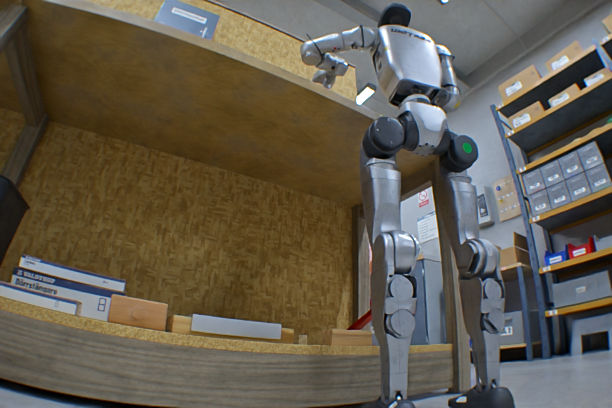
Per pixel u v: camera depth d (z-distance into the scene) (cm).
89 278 61.2
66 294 57.3
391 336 56.0
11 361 36.7
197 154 120.3
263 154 119.3
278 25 282.7
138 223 105.4
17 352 37.9
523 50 254.2
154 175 114.3
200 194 121.5
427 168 120.0
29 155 88.1
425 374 79.4
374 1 251.9
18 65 63.9
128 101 91.5
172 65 78.8
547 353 153.8
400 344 55.7
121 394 44.8
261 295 119.9
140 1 137.5
